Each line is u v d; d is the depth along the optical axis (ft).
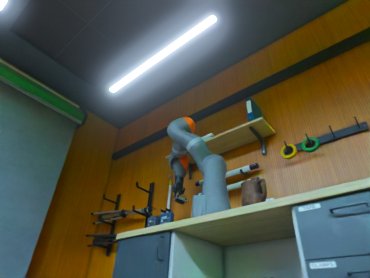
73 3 7.847
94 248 9.708
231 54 9.117
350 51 6.582
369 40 6.357
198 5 7.796
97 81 10.522
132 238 5.681
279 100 7.340
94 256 9.476
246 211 4.141
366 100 5.734
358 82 6.054
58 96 9.886
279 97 7.391
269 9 7.719
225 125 8.279
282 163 6.360
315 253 3.293
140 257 5.254
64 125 9.621
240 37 8.544
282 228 4.774
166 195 8.519
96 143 11.634
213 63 9.473
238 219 4.404
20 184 7.738
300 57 7.579
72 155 10.485
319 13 7.754
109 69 9.981
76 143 10.825
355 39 6.423
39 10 8.064
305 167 5.932
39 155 8.497
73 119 9.530
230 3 7.616
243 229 4.899
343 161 5.451
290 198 3.778
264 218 4.320
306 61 7.111
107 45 9.078
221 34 8.479
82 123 9.782
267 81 7.718
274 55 8.330
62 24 8.447
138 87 10.607
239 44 8.768
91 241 9.830
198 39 8.666
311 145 6.018
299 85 7.130
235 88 8.805
